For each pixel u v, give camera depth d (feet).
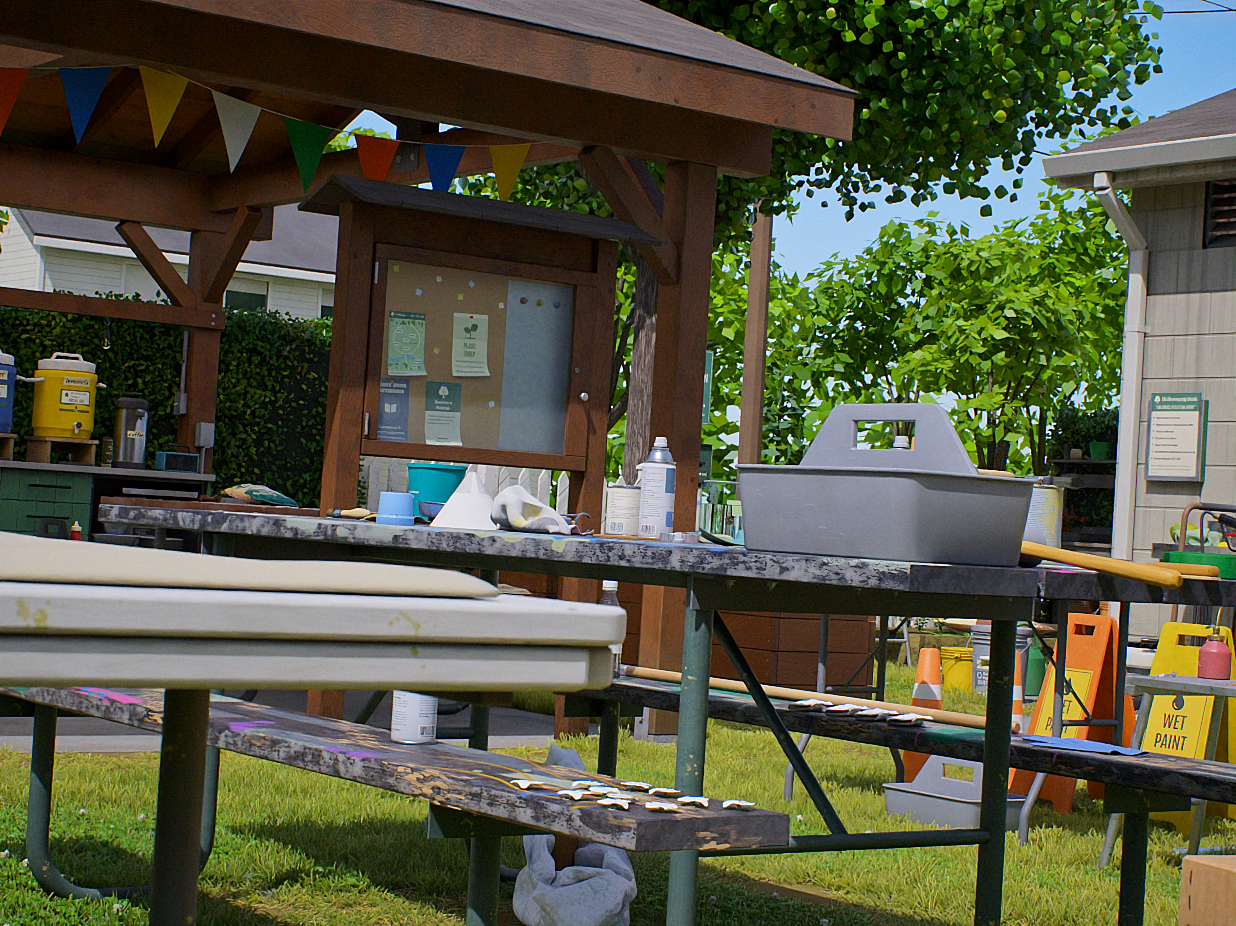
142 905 13.813
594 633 4.024
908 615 11.534
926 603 11.607
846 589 11.284
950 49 42.317
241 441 40.003
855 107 44.547
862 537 9.780
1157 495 35.855
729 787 22.234
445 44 24.045
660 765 23.601
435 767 10.031
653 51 25.665
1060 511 11.553
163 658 3.553
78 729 24.791
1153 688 18.218
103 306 36.656
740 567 10.358
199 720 4.111
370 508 41.281
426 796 9.849
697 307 27.653
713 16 46.898
